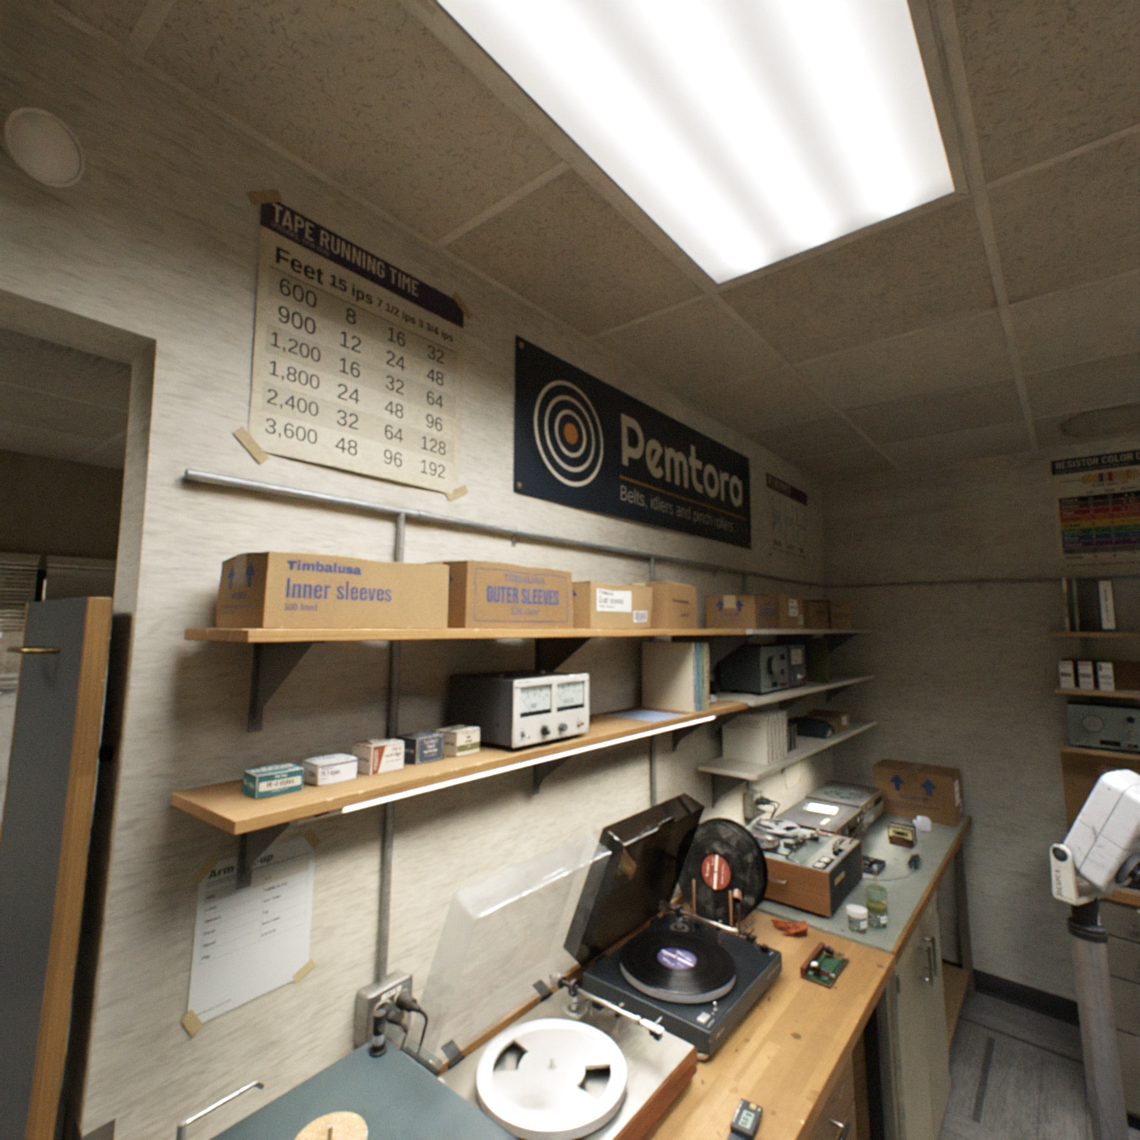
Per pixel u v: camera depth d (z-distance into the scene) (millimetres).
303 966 1153
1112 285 1674
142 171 1031
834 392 2402
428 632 1101
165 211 1052
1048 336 1954
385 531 1344
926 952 2270
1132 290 1699
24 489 3347
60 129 892
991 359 2116
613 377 2084
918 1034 2083
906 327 1888
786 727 2504
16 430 2974
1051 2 932
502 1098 1149
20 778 1130
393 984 1247
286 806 901
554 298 1720
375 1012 1141
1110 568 2961
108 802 982
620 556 2053
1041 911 3032
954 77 1047
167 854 997
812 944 1889
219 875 1051
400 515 1353
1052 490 3131
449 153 1206
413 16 946
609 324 1868
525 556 1689
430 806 1395
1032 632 3132
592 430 1953
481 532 1566
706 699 1971
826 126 1134
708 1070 1357
